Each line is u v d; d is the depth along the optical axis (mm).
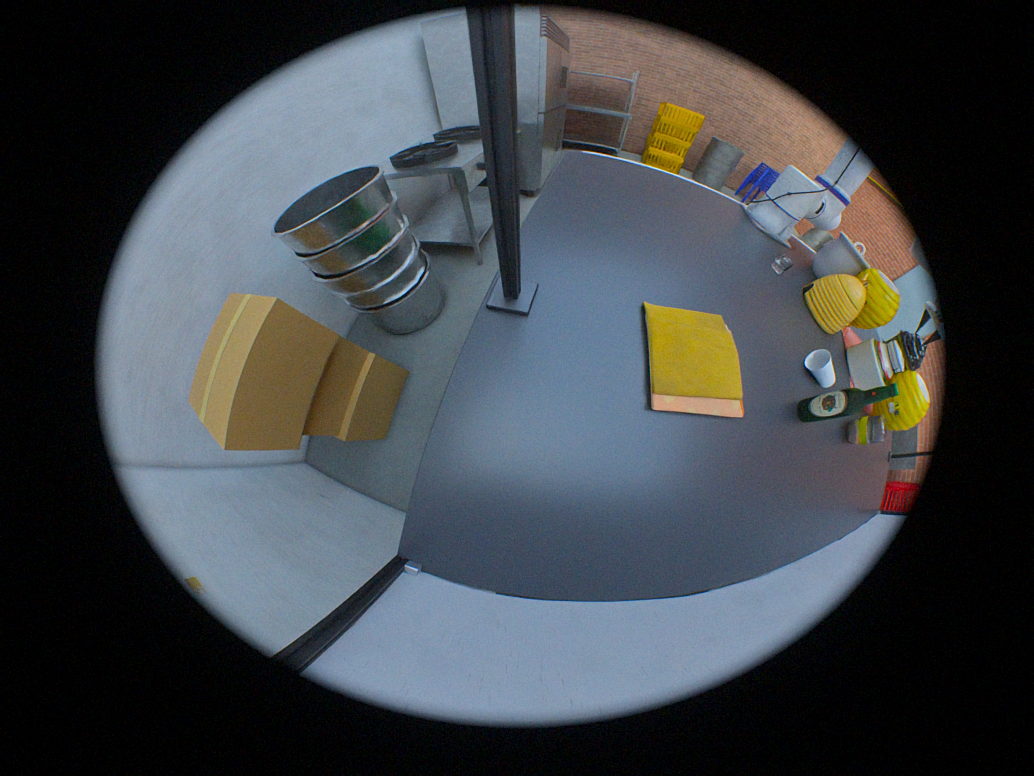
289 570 258
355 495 959
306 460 1053
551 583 213
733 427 274
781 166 1130
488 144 103
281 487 660
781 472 240
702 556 208
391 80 365
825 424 256
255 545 260
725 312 335
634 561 219
